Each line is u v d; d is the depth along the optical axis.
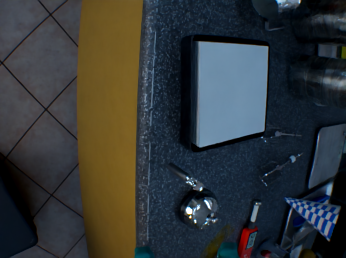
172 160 0.470
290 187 0.726
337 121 0.823
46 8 1.011
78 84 0.952
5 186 0.870
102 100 0.697
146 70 0.413
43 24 1.024
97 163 0.789
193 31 0.432
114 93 0.613
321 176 0.803
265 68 0.482
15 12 0.937
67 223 1.302
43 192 1.199
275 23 0.537
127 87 0.543
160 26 0.398
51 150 1.182
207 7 0.435
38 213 1.202
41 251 1.245
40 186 1.186
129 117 0.544
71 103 1.188
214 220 0.471
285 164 0.646
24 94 1.056
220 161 0.535
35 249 1.223
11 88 1.016
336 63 0.495
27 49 1.015
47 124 1.146
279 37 0.553
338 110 0.811
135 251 0.228
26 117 1.083
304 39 0.573
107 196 0.733
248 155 0.579
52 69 1.101
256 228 0.639
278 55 0.563
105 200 0.756
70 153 1.238
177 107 0.450
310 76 0.542
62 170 1.233
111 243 0.764
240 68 0.446
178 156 0.475
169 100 0.439
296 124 0.663
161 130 0.444
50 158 1.187
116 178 0.648
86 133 0.882
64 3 1.049
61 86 1.143
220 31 0.461
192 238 0.549
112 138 0.647
